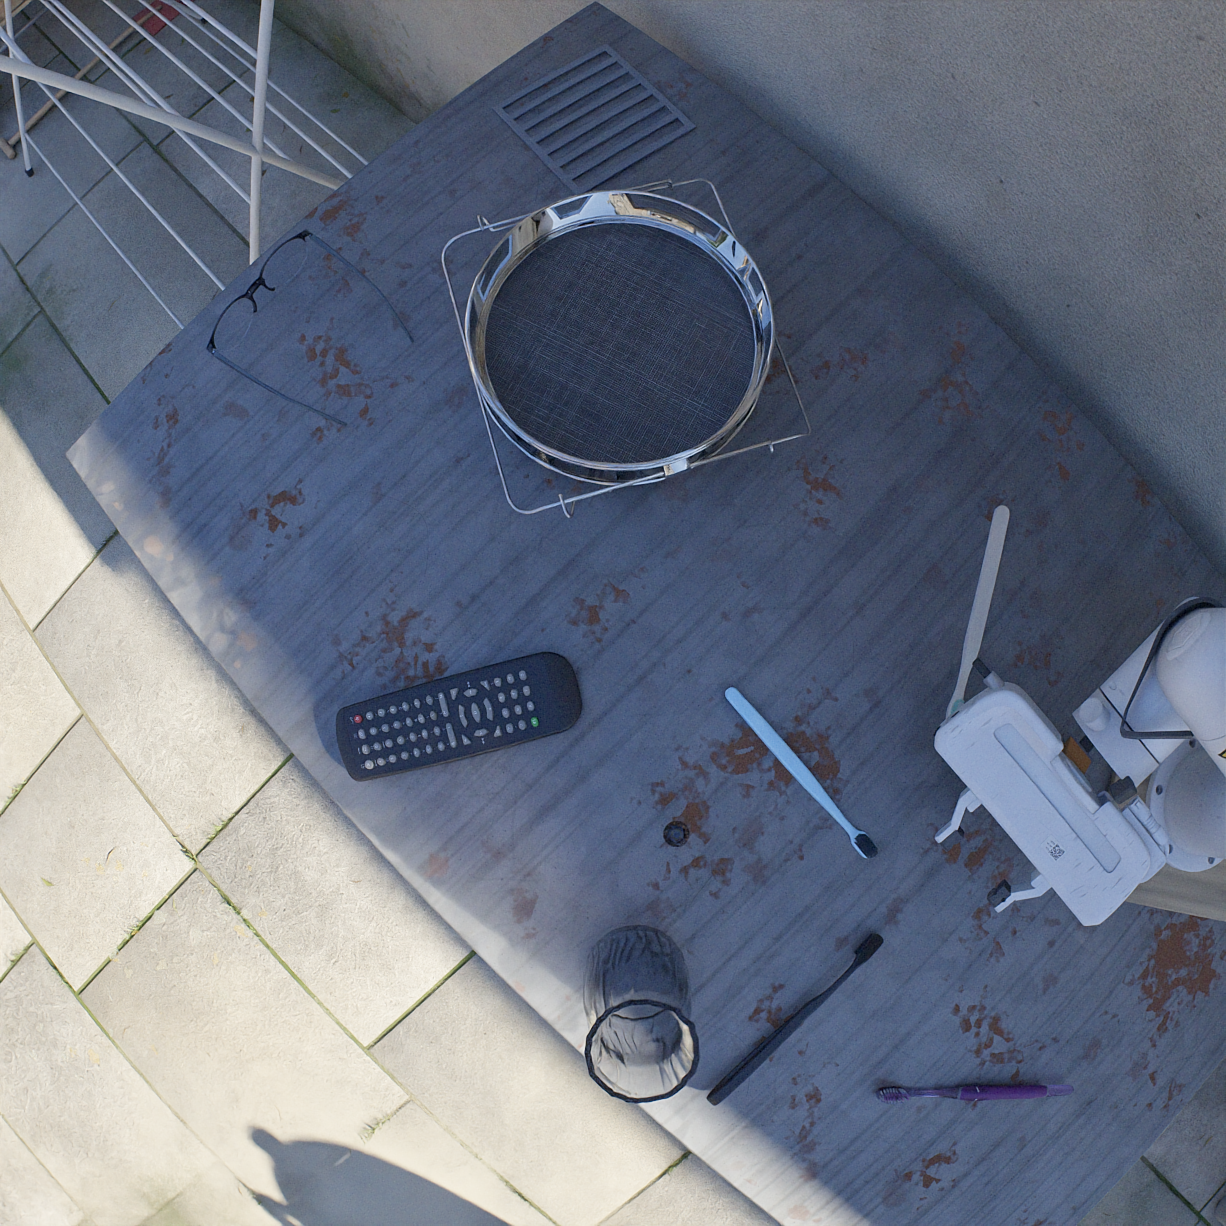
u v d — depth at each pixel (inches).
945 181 29.32
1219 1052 26.64
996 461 30.06
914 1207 26.20
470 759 28.78
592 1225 54.16
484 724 28.28
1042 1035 27.09
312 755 28.82
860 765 28.62
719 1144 26.78
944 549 29.62
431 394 30.55
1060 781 23.99
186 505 30.09
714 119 32.15
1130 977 27.29
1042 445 30.14
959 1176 26.34
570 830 28.43
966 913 27.83
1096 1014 27.13
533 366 30.54
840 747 28.71
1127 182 22.33
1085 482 29.94
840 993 27.53
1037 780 24.37
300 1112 55.44
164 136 66.93
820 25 27.42
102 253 65.19
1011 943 27.64
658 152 31.92
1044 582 29.42
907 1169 26.46
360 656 29.28
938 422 30.27
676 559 29.64
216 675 60.02
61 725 59.55
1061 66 20.88
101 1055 55.84
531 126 32.01
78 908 57.55
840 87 29.51
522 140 32.06
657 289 29.59
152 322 64.06
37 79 25.13
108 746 59.50
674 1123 26.93
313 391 30.63
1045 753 24.02
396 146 32.12
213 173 66.05
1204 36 15.96
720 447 28.95
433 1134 55.25
